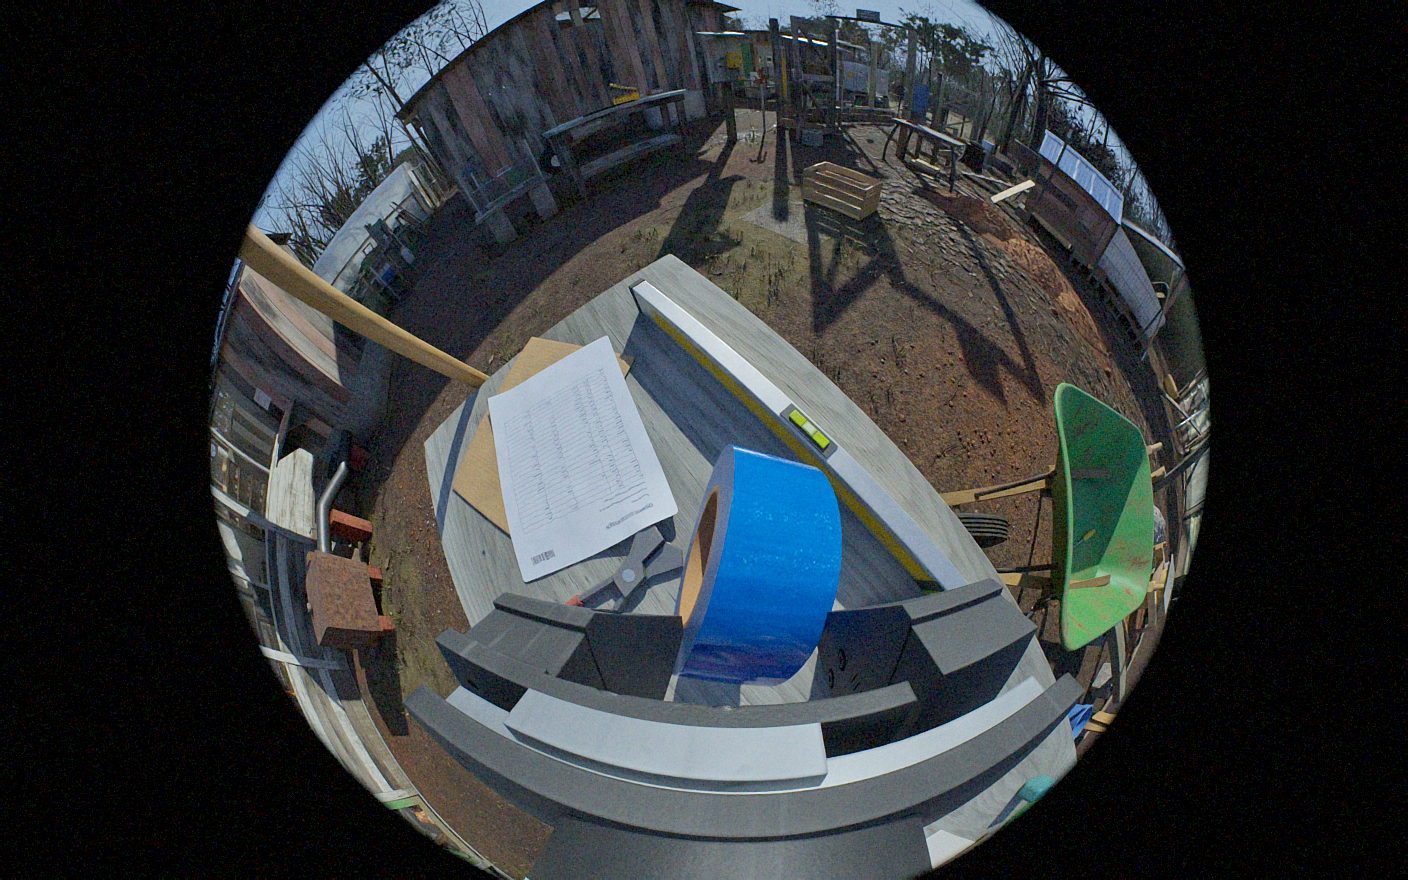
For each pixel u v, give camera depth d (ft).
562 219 7.326
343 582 2.228
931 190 6.276
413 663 2.621
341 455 3.813
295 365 2.117
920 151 7.333
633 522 0.977
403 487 4.200
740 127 10.145
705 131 10.226
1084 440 1.440
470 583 0.964
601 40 5.953
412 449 4.549
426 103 3.591
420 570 3.440
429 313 6.802
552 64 6.111
